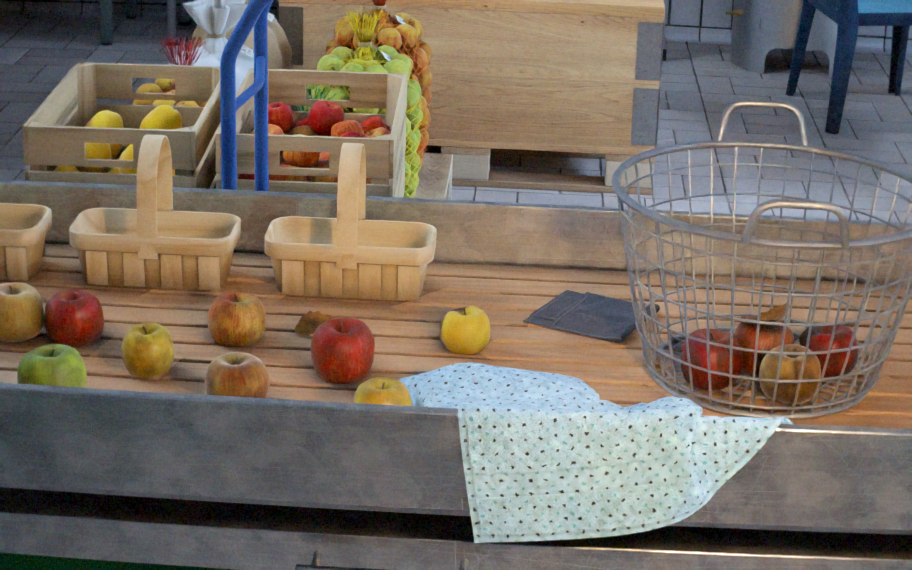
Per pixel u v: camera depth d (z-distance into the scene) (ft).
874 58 24.426
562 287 8.430
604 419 6.467
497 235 8.645
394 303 8.205
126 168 12.355
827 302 8.365
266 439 6.562
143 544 6.864
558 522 6.571
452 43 18.248
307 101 13.492
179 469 6.620
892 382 7.552
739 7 23.500
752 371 7.488
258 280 8.396
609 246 8.637
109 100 21.278
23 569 8.844
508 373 7.028
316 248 8.078
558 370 7.567
